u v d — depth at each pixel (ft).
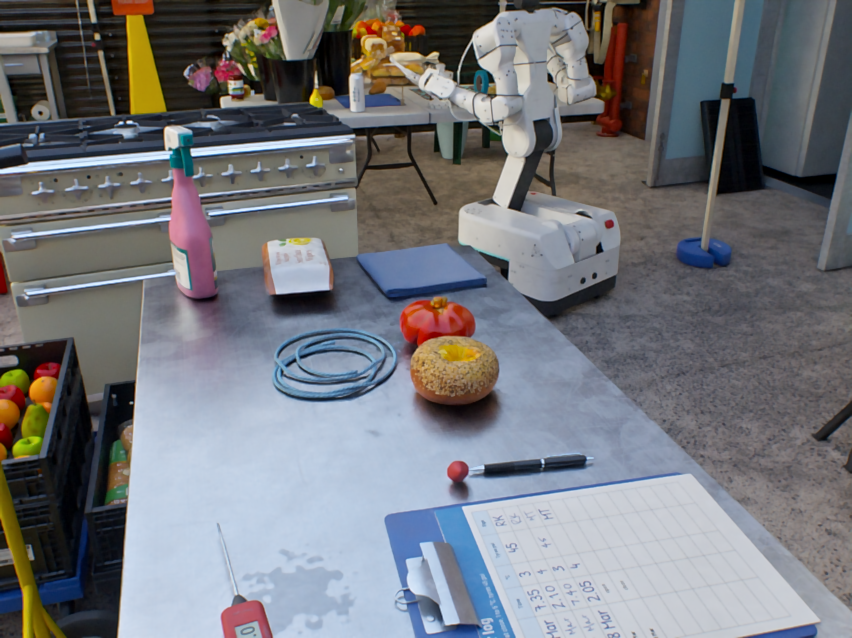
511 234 10.713
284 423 3.095
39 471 5.432
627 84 21.858
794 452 8.028
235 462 2.859
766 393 9.102
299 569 2.361
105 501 6.142
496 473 2.793
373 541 2.472
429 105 12.303
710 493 2.685
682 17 15.720
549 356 3.600
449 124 19.023
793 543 6.794
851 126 11.635
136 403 3.236
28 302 7.820
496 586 2.268
